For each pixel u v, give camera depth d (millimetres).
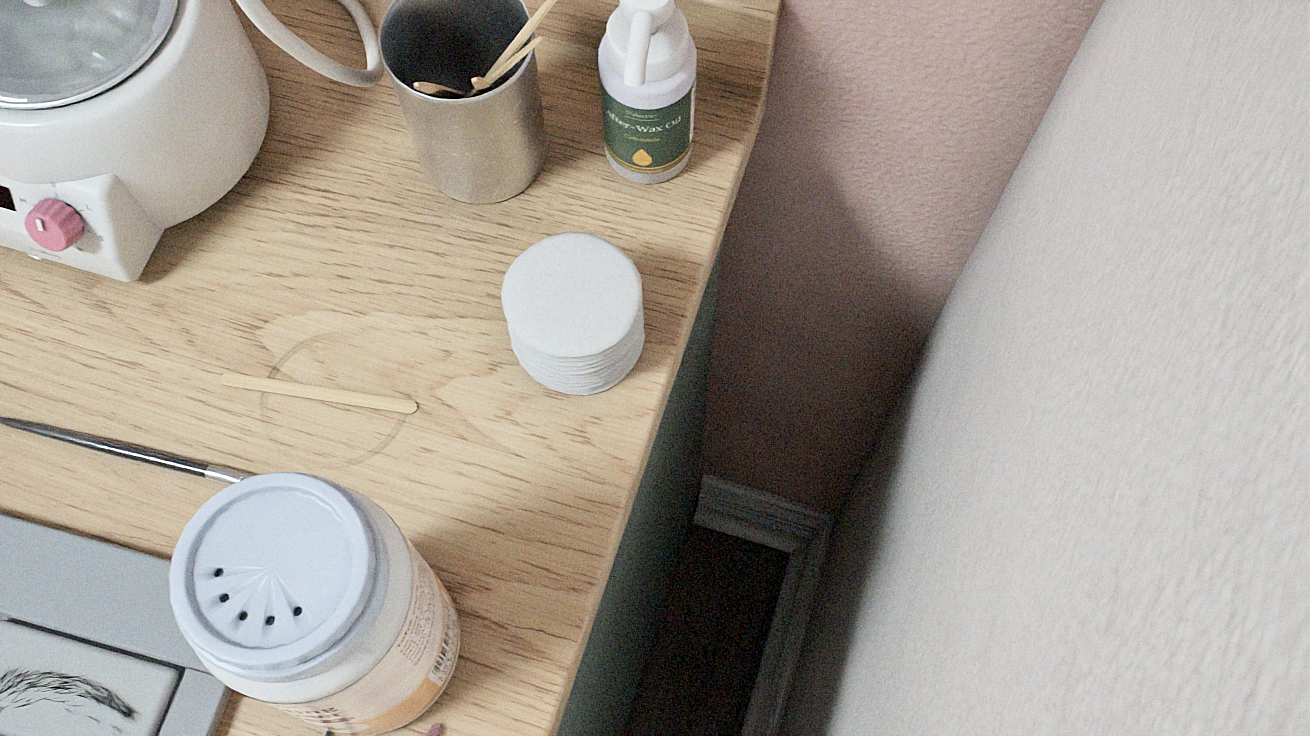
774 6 566
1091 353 349
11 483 540
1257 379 218
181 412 553
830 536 1255
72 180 524
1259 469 205
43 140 503
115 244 543
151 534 532
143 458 538
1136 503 267
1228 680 193
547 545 531
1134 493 270
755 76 607
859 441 1061
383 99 616
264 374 560
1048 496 350
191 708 495
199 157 550
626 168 588
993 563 399
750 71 604
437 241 586
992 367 519
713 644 1304
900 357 885
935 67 586
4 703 493
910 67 591
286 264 581
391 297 575
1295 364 203
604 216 592
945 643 443
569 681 519
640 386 559
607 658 790
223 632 375
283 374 560
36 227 528
